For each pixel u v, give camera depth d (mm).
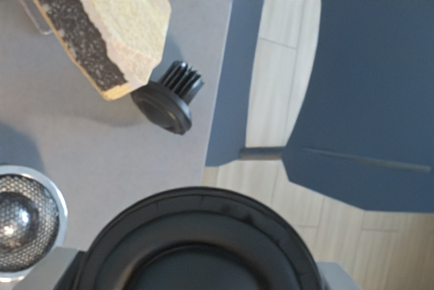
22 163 387
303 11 1469
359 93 679
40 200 361
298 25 1461
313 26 1487
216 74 461
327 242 1543
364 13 696
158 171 439
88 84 409
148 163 435
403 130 616
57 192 363
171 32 440
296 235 110
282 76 1440
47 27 393
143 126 432
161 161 440
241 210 106
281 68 1437
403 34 646
